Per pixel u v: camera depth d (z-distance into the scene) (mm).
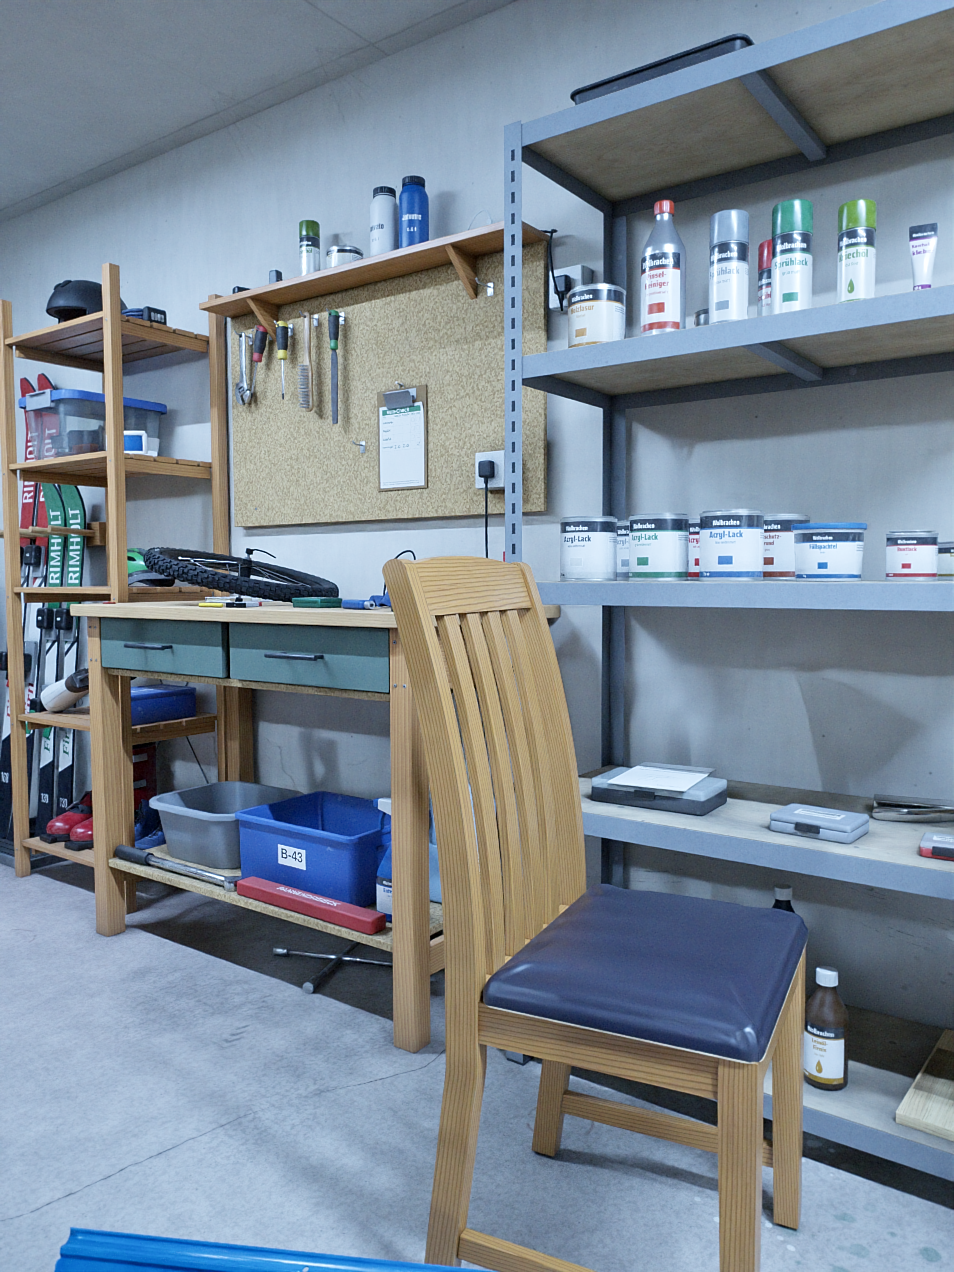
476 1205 1431
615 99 1619
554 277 2063
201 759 3069
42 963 2335
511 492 1783
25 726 2996
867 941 1869
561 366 1708
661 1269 1297
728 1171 1034
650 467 2089
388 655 1873
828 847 1495
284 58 2472
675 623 2073
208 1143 1590
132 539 3227
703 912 1327
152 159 3058
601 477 2162
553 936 1249
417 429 2418
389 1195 1455
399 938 1890
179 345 2793
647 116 1691
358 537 2613
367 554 2597
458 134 2346
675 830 1623
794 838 1547
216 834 2382
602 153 1838
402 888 1879
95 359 3109
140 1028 1997
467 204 2341
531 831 1364
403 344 2438
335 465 2601
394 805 1880
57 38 2376
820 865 1481
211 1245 988
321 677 1985
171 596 2799
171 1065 1845
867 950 1869
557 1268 1144
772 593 1504
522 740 1372
